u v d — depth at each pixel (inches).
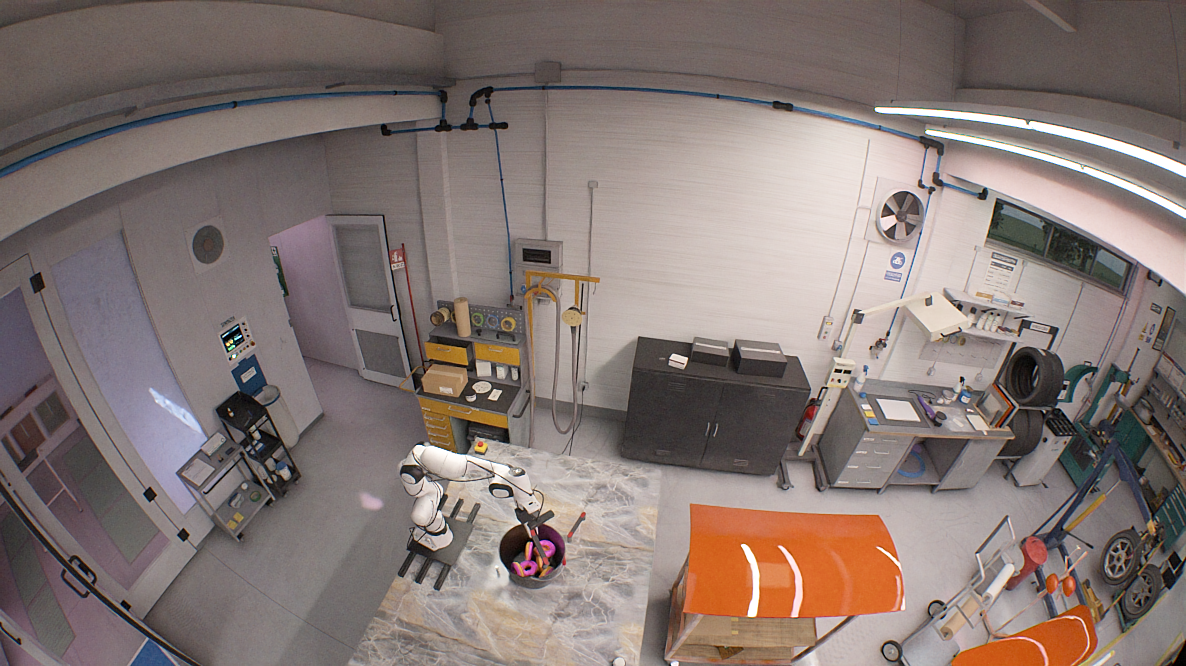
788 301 127.52
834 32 84.76
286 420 139.28
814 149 103.37
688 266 131.09
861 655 70.67
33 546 48.09
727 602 59.32
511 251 143.85
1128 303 68.86
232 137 53.88
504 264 146.94
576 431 162.34
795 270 122.13
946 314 93.38
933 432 103.25
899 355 121.94
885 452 113.47
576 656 58.22
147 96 31.74
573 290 145.30
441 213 138.79
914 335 116.96
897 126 91.49
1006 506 98.82
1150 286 56.42
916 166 94.76
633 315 144.27
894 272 112.00
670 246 129.49
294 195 131.00
